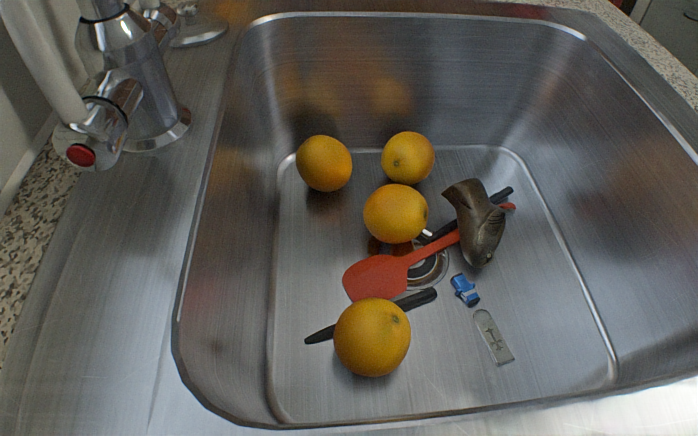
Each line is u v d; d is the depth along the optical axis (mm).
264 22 356
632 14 1484
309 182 418
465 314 360
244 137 316
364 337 277
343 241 407
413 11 374
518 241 417
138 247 185
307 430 138
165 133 227
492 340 340
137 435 132
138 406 139
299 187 454
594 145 367
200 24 324
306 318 351
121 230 191
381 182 465
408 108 459
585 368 329
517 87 445
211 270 213
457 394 313
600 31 380
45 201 205
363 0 386
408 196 363
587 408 145
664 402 145
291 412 300
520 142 490
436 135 494
